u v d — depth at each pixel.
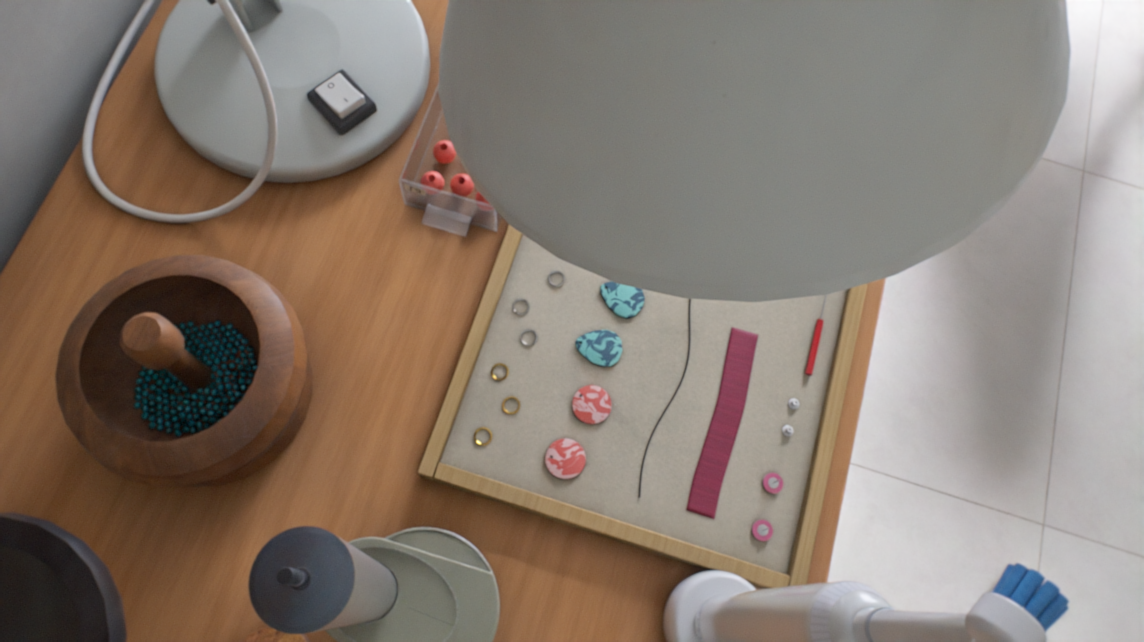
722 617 0.366
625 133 0.146
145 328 0.376
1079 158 1.441
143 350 0.373
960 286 1.347
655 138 0.145
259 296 0.423
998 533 1.222
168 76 0.514
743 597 0.352
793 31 0.130
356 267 0.500
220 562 0.442
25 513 0.443
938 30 0.134
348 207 0.513
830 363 0.495
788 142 0.140
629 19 0.134
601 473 0.465
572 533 0.459
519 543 0.455
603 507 0.459
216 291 0.455
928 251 0.160
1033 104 0.157
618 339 0.488
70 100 0.519
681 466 0.469
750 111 0.138
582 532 0.459
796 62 0.132
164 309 0.451
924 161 0.147
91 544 0.440
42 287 0.483
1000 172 0.157
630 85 0.141
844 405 0.493
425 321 0.492
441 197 0.496
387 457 0.465
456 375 0.470
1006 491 1.243
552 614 0.445
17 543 0.290
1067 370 1.312
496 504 0.461
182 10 0.530
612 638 0.443
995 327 1.328
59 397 0.403
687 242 0.154
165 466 0.395
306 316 0.488
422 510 0.457
